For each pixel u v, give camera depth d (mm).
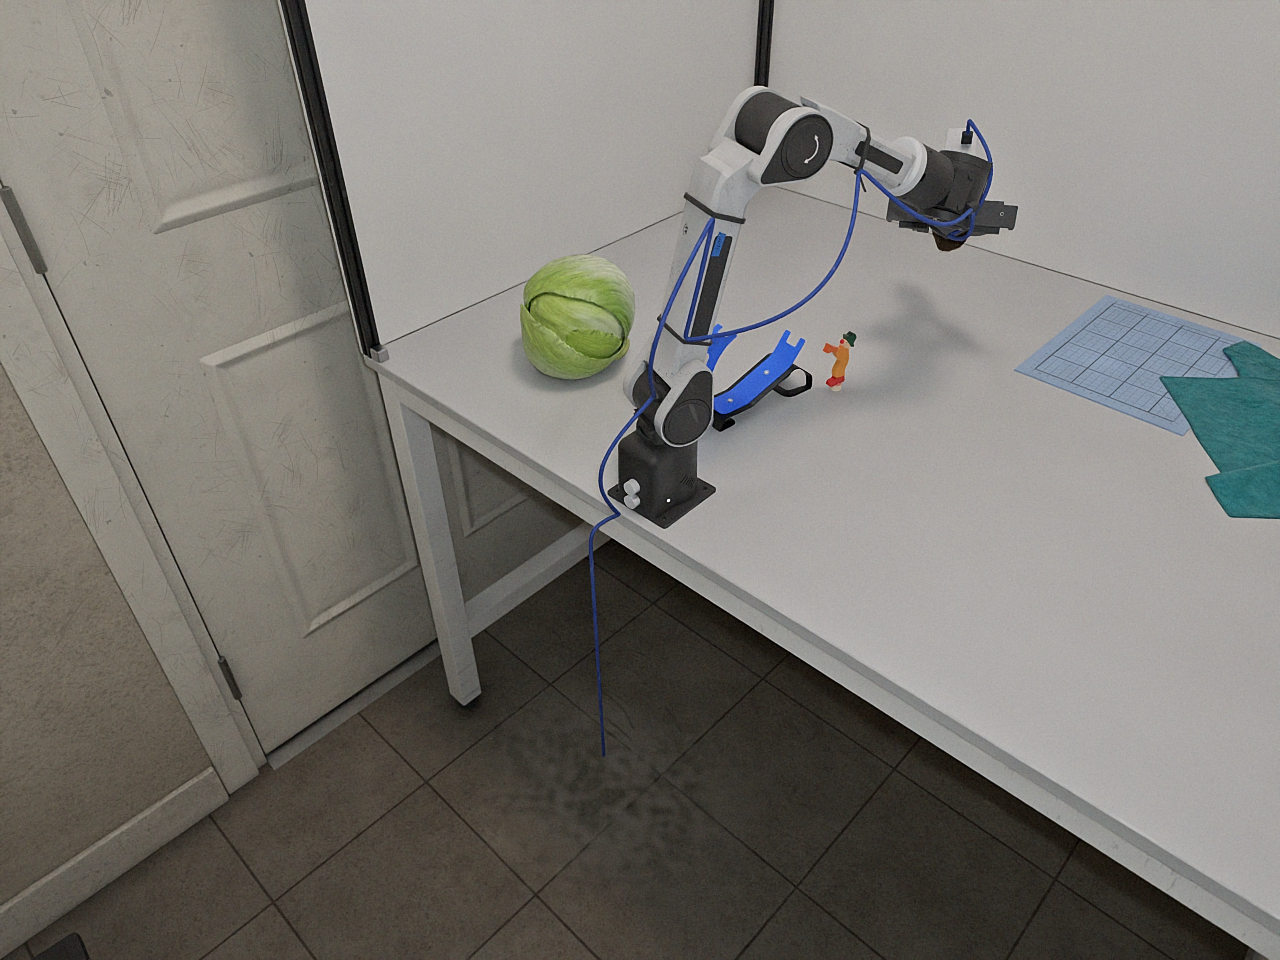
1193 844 690
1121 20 1235
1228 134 1211
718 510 1003
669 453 953
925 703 800
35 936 1416
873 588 906
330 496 1505
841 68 1551
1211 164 1241
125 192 1086
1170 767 743
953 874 1479
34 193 1018
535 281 1167
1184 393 1168
